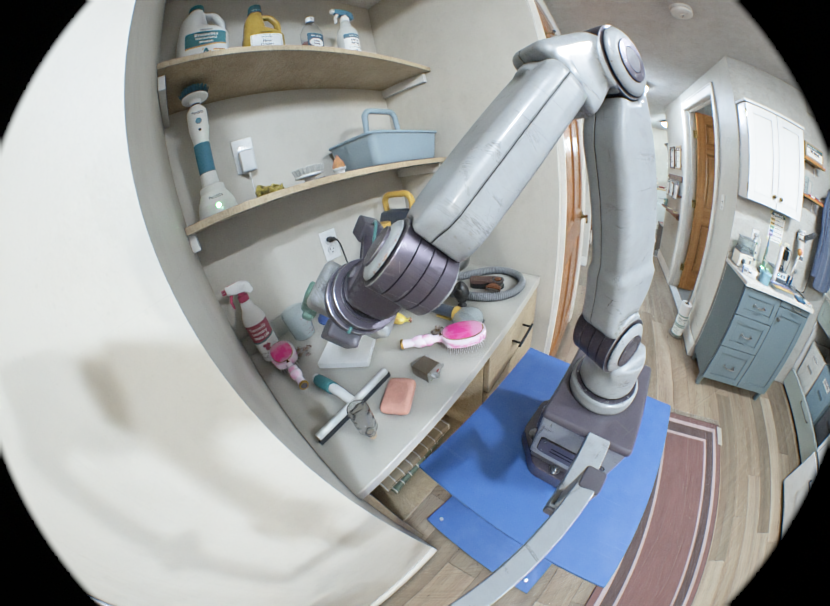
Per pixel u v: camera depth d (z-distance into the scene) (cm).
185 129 39.9
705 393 81.9
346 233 94.1
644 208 14.9
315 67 49.1
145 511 5.6
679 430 75.4
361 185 93.5
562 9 51.1
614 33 6.6
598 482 14.7
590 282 22.2
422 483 70.0
